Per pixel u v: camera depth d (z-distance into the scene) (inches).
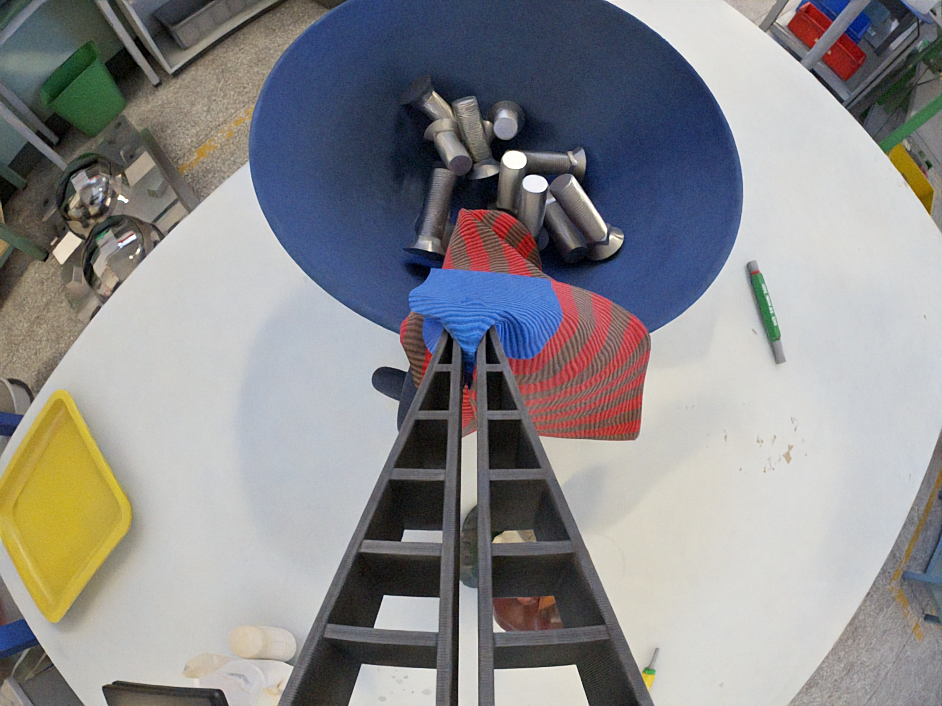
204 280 12.93
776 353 13.30
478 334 3.89
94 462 11.35
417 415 3.25
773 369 13.48
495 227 9.46
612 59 9.67
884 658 38.66
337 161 9.72
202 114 48.65
